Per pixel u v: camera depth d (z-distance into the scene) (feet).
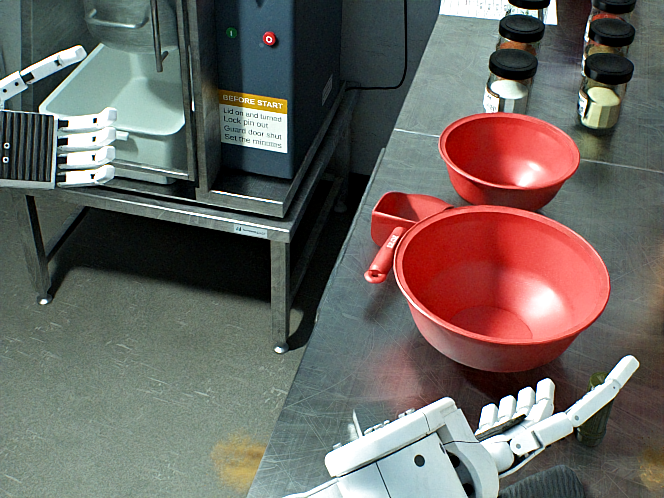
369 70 8.563
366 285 3.990
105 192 7.230
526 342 3.260
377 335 3.764
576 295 3.691
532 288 3.857
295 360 7.775
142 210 7.162
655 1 6.210
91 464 6.919
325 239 8.993
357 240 4.219
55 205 9.277
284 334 7.677
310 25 6.693
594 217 4.398
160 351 7.810
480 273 3.914
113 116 3.310
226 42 6.487
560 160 4.404
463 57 5.549
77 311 8.144
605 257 4.177
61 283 8.412
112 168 3.290
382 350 3.701
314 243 8.283
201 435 7.153
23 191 7.349
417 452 2.128
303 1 6.391
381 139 8.963
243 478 6.857
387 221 4.087
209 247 8.853
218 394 7.470
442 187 4.546
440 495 2.113
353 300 3.917
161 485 6.796
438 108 5.102
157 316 8.125
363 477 2.126
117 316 8.111
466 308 3.877
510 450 2.437
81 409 7.313
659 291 4.014
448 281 3.875
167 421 7.247
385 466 2.110
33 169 3.361
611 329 3.828
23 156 3.361
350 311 3.865
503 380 3.598
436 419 2.263
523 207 4.199
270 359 7.776
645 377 3.631
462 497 2.157
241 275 8.563
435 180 4.589
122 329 7.993
